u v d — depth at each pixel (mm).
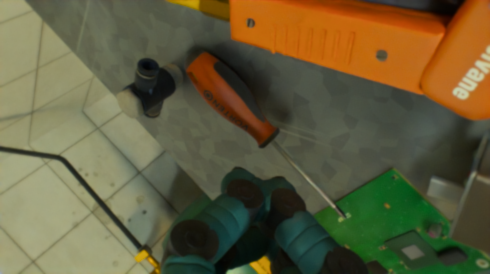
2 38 708
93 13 317
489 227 183
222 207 153
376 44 174
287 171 287
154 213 1279
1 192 1101
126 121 1375
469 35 150
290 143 270
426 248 248
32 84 921
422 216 237
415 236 247
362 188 252
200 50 254
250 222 165
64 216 1150
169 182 1351
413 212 240
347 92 222
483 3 142
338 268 147
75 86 1117
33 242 1085
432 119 202
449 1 152
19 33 733
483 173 173
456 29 152
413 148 218
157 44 293
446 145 206
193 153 343
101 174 1254
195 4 229
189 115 317
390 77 178
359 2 183
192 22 261
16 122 1013
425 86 171
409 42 165
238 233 152
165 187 1336
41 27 771
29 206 1119
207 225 143
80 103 1250
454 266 244
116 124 1353
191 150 343
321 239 157
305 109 246
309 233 157
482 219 183
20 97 926
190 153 346
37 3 357
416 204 235
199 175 357
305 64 228
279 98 253
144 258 873
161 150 1390
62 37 363
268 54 239
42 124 1151
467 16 148
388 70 177
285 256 193
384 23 168
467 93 161
